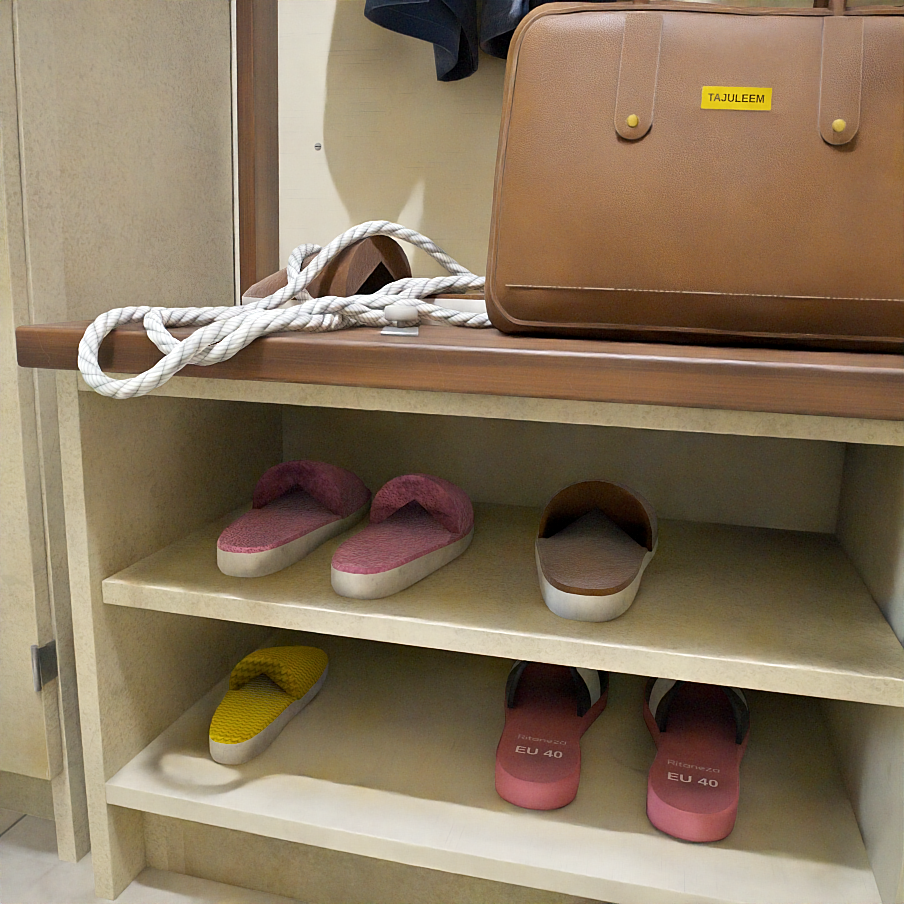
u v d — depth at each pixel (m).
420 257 0.864
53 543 0.678
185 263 0.832
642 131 0.512
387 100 0.842
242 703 0.755
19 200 0.615
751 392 0.465
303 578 0.663
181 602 0.632
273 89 0.854
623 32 0.513
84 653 0.648
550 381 0.490
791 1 0.740
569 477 0.870
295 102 0.864
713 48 0.502
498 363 0.496
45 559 0.672
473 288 0.678
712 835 0.610
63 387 0.607
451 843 0.610
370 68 0.840
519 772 0.656
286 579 0.660
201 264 0.861
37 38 0.616
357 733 0.753
